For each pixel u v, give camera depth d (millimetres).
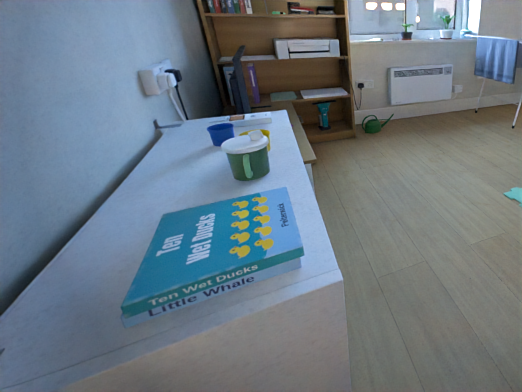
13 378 265
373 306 960
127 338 292
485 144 2218
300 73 2276
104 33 651
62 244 446
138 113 732
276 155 660
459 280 1054
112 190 577
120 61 693
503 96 3251
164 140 741
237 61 1145
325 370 385
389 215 1399
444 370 801
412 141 2267
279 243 356
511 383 779
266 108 1829
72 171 483
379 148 2139
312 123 2454
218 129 728
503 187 1641
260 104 1915
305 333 350
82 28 579
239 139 560
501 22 2916
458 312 943
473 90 3068
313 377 379
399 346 852
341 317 365
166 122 904
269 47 2125
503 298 991
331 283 341
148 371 285
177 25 1231
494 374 795
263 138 568
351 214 1405
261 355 333
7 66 406
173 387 301
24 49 438
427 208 1454
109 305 323
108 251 393
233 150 521
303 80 2304
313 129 2322
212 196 506
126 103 683
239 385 335
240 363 325
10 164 385
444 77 2765
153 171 590
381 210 1436
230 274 323
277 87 2243
